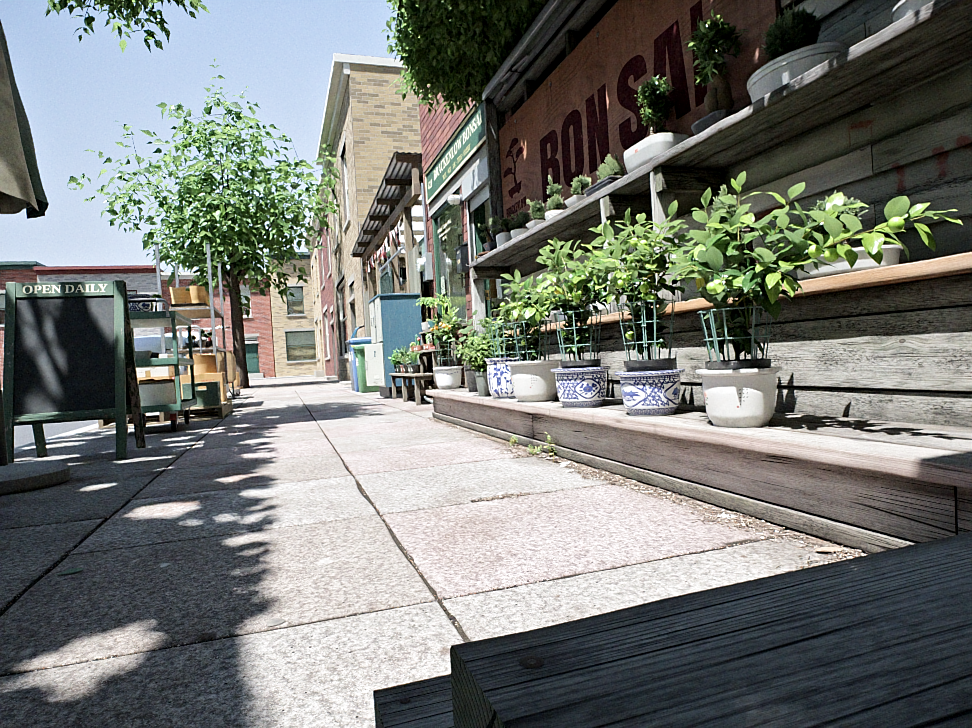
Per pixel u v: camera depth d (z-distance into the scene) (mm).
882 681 173
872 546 1137
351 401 7129
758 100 1771
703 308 2039
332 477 2294
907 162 1661
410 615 1000
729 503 1509
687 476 1683
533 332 2765
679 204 2650
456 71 4418
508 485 1973
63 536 1632
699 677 182
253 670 842
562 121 3557
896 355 1448
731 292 1482
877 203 1754
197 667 859
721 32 2032
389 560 1287
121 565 1351
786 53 1759
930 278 1368
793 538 1275
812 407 1700
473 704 193
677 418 1789
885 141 1717
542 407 2481
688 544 1275
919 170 1651
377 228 10496
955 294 1315
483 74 4543
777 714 161
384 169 12434
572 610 983
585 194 2906
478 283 4522
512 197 4367
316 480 2250
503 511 1646
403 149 12552
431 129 6925
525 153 4097
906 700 163
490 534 1437
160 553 1429
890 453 1069
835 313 1609
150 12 5528
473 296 4511
